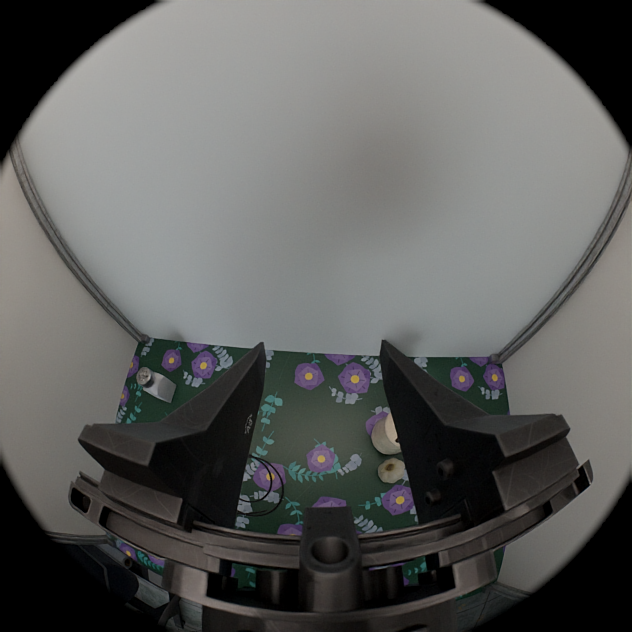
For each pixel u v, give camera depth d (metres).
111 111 0.131
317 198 0.244
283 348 0.537
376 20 0.085
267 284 0.365
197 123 0.170
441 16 0.065
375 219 0.259
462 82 0.118
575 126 0.094
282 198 0.246
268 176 0.224
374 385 0.498
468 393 0.471
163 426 0.056
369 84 0.141
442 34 0.082
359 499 0.374
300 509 0.367
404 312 0.396
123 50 0.070
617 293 0.162
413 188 0.221
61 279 0.299
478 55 0.088
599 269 0.201
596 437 0.162
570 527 0.116
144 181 0.218
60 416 0.271
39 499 0.116
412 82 0.132
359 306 0.392
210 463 0.061
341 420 0.462
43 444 0.199
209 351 0.551
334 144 0.193
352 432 0.448
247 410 0.090
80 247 0.299
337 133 0.183
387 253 0.298
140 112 0.145
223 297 0.400
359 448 0.430
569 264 0.249
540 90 0.087
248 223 0.275
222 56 0.115
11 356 0.164
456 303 0.364
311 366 0.526
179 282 0.374
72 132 0.128
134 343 0.549
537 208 0.199
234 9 0.072
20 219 0.160
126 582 0.340
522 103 0.110
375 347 0.502
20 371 0.184
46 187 0.178
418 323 0.419
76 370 0.341
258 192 0.240
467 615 0.358
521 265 0.277
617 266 0.158
